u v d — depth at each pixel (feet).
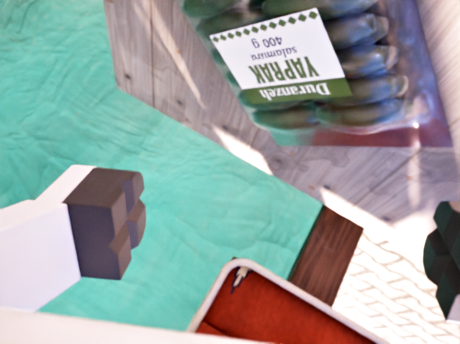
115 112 2.423
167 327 1.891
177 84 1.270
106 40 2.584
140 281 1.971
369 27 0.687
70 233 0.245
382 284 6.499
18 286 0.227
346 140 1.072
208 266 2.051
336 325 1.397
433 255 0.265
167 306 1.928
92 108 2.407
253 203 2.235
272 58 0.824
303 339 1.334
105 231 0.244
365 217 1.328
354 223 1.742
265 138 1.260
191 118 1.390
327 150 1.151
